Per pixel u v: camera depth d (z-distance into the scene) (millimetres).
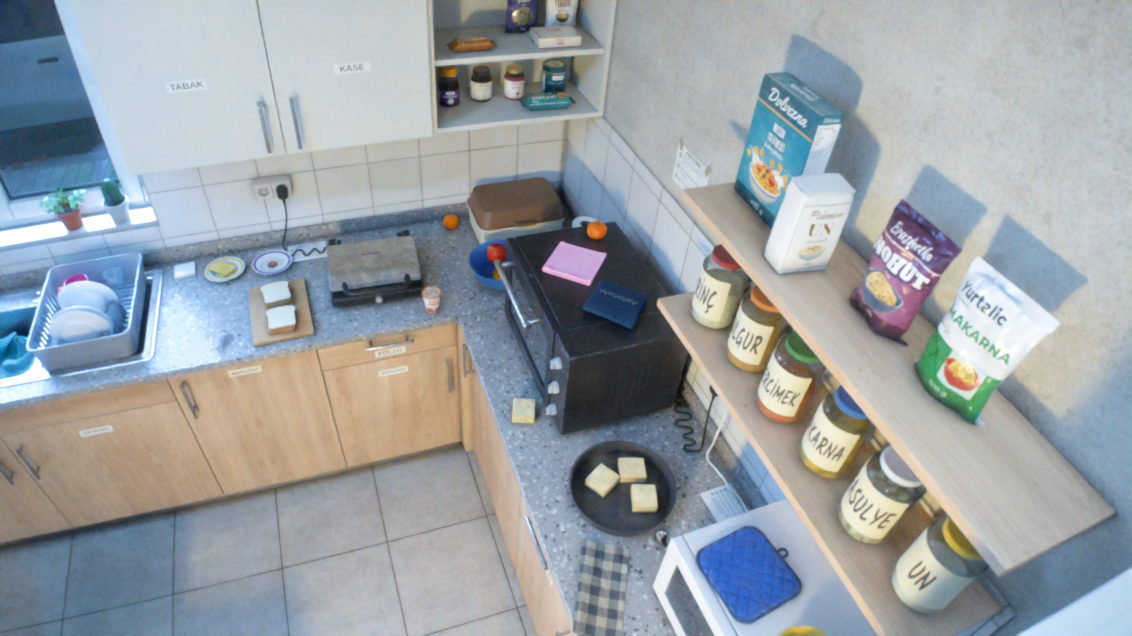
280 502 2754
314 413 2489
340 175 2509
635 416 2083
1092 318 895
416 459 2969
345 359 2364
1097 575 937
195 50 1752
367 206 2639
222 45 1769
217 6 1700
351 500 2791
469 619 2456
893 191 1212
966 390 981
